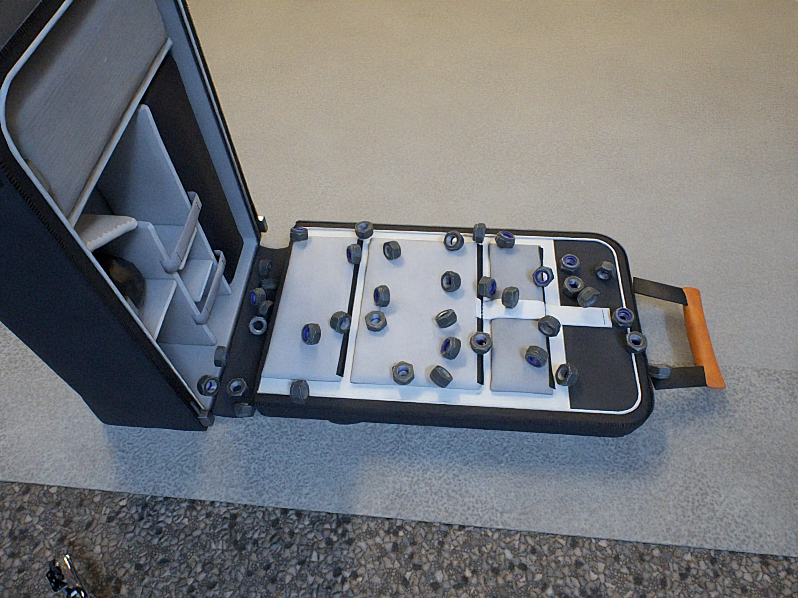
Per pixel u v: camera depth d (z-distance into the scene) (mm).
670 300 530
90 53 313
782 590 415
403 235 560
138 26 360
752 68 776
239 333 543
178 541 444
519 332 485
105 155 344
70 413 506
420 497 457
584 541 437
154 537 446
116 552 441
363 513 451
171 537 446
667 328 544
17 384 524
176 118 423
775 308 554
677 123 714
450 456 476
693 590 417
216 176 502
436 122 726
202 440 489
